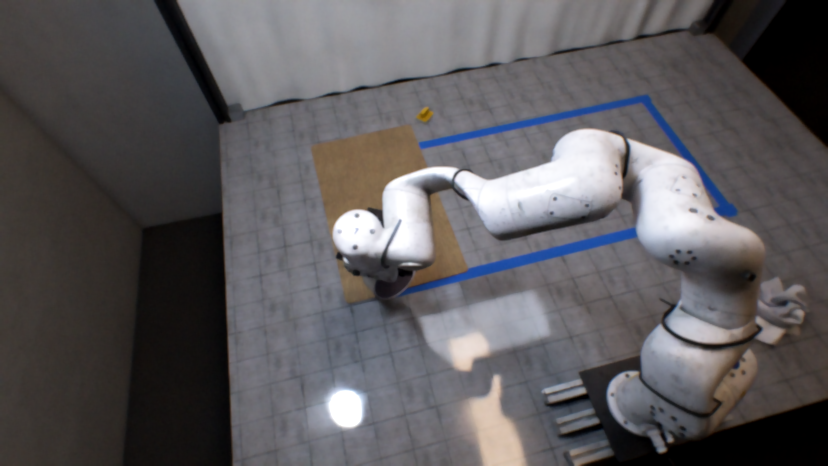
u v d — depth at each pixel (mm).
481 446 901
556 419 898
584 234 1158
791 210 1188
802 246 1131
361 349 1008
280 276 1106
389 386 965
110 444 1508
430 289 1083
